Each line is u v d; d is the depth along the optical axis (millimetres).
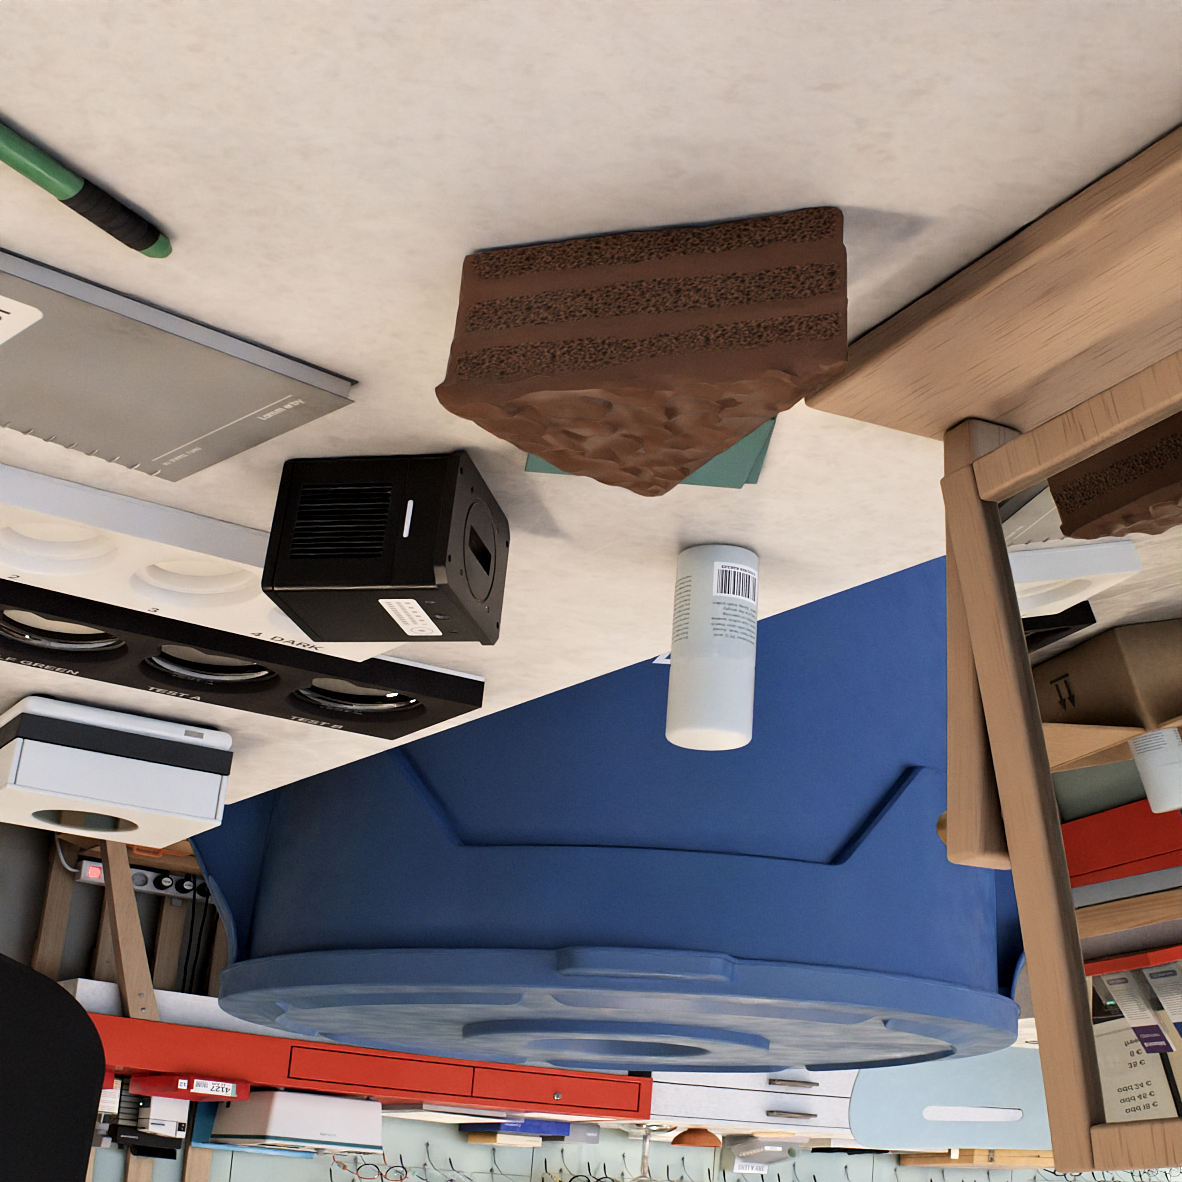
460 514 643
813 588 770
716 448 505
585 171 476
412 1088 3897
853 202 484
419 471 653
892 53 417
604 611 810
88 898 4153
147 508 710
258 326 568
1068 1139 464
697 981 1351
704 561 722
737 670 702
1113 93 426
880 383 554
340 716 941
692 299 484
